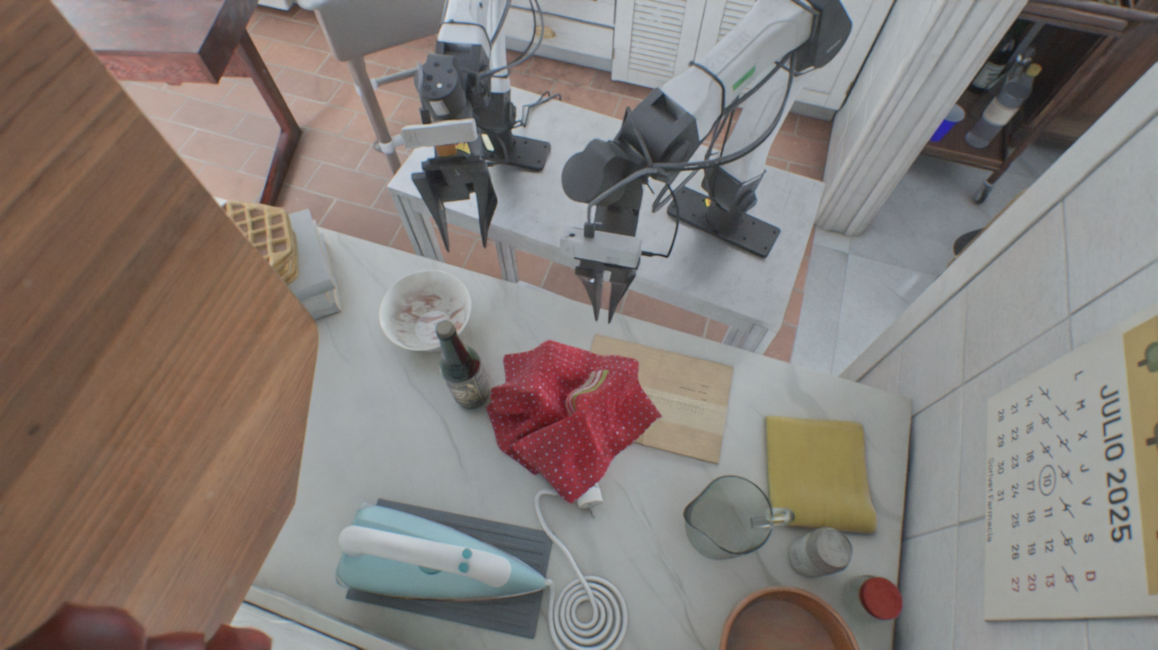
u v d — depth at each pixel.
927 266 2.131
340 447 0.915
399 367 0.977
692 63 0.684
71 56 0.226
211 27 1.644
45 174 0.229
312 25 2.775
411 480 0.891
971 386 0.808
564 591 0.813
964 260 0.927
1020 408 0.677
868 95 1.964
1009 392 0.706
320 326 1.013
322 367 0.978
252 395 0.390
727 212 0.993
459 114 0.817
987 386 0.770
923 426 0.911
